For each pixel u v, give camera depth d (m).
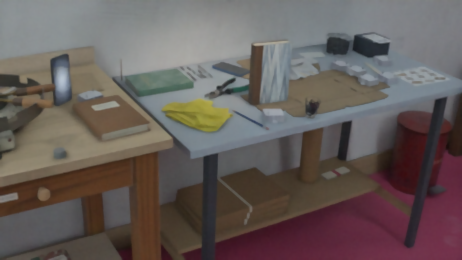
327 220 2.762
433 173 2.947
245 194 2.428
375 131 3.075
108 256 2.149
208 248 1.920
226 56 2.394
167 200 2.541
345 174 2.767
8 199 1.420
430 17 2.942
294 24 2.507
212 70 2.266
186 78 2.113
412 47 2.961
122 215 2.449
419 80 2.261
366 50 2.481
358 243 2.604
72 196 1.514
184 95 2.032
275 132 1.807
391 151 3.188
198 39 2.293
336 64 2.314
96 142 1.523
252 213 2.366
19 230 2.222
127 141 1.535
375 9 2.718
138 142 1.532
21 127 1.584
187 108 1.873
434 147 2.356
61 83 1.706
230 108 1.947
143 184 1.611
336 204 2.891
